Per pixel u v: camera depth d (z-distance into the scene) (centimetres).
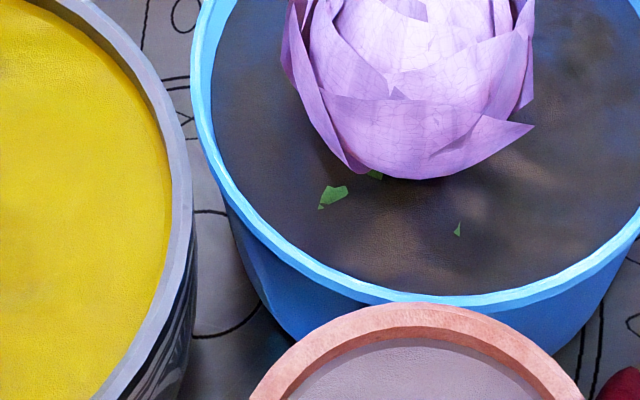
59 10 39.4
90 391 34.9
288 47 37.1
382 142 35.1
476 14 35.0
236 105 39.5
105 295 36.0
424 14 34.6
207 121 38.7
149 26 46.2
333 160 38.4
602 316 41.9
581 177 38.5
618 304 42.1
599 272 37.7
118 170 37.5
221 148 38.9
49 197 37.1
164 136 37.3
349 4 35.2
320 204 38.1
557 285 36.3
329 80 35.3
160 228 36.9
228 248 42.8
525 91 36.1
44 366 35.2
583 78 39.8
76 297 35.9
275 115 39.3
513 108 36.6
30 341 35.5
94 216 36.7
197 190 43.6
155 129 38.1
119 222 36.7
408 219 37.4
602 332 41.7
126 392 34.5
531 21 35.8
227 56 40.2
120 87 38.7
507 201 38.3
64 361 35.2
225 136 39.1
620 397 39.7
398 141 35.0
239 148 38.9
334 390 33.7
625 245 37.0
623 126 39.2
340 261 37.5
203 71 39.4
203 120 38.3
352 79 34.8
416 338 34.5
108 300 35.9
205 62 39.6
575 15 40.5
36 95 38.4
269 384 33.3
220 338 41.5
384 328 34.1
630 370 40.8
